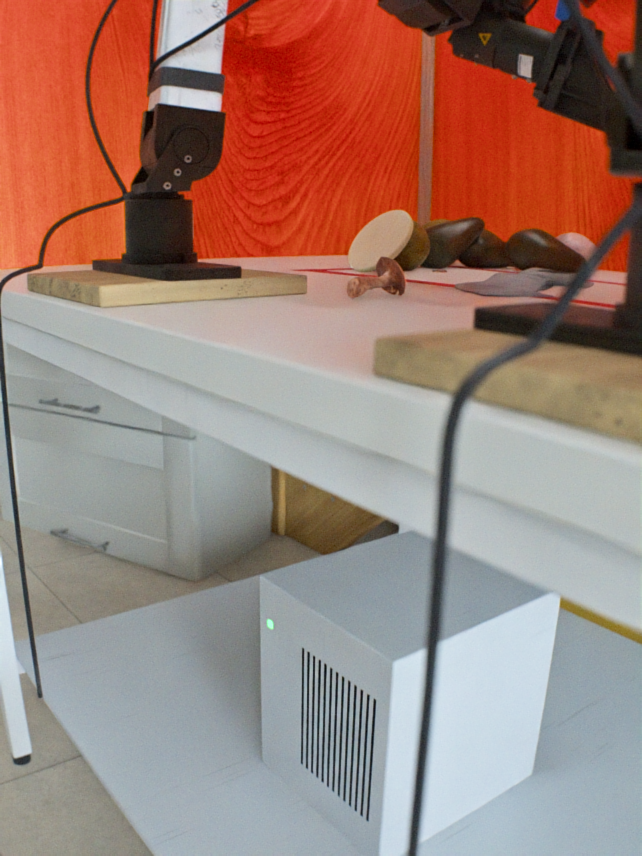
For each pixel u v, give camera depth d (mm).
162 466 1923
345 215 1444
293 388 373
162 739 1008
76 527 2151
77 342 606
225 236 1307
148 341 497
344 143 1403
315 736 853
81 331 595
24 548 2137
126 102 1147
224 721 1052
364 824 801
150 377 527
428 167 1516
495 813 873
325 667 813
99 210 1167
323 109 1359
